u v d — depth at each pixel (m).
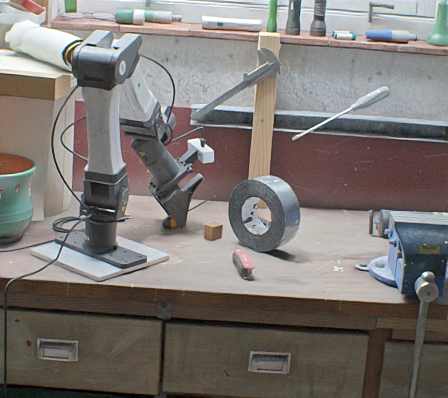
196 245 2.364
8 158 2.378
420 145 2.640
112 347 2.162
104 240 2.216
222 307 2.138
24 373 2.178
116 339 2.157
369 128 2.623
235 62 2.612
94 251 2.217
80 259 2.204
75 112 2.623
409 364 2.177
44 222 2.438
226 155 2.649
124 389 2.186
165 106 2.423
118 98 2.158
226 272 2.223
